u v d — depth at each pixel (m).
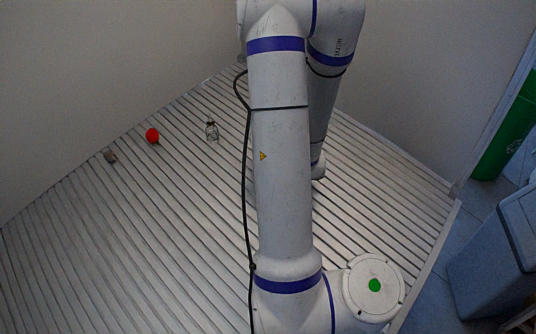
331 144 1.330
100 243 1.020
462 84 0.970
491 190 2.147
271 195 0.594
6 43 0.777
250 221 1.095
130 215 1.097
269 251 0.621
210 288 0.943
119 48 1.132
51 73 0.956
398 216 1.110
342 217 1.109
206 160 1.265
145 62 1.264
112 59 1.132
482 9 0.789
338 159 1.287
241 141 1.333
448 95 1.033
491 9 0.768
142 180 1.197
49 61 0.929
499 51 0.815
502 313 1.543
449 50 0.944
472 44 0.872
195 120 1.412
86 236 1.034
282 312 0.613
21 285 0.896
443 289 1.686
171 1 1.202
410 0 0.951
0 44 0.762
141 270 0.969
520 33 0.736
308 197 0.615
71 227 1.053
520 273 1.114
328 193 1.173
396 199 1.159
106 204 1.137
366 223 1.093
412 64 1.079
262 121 0.574
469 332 1.512
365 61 1.227
